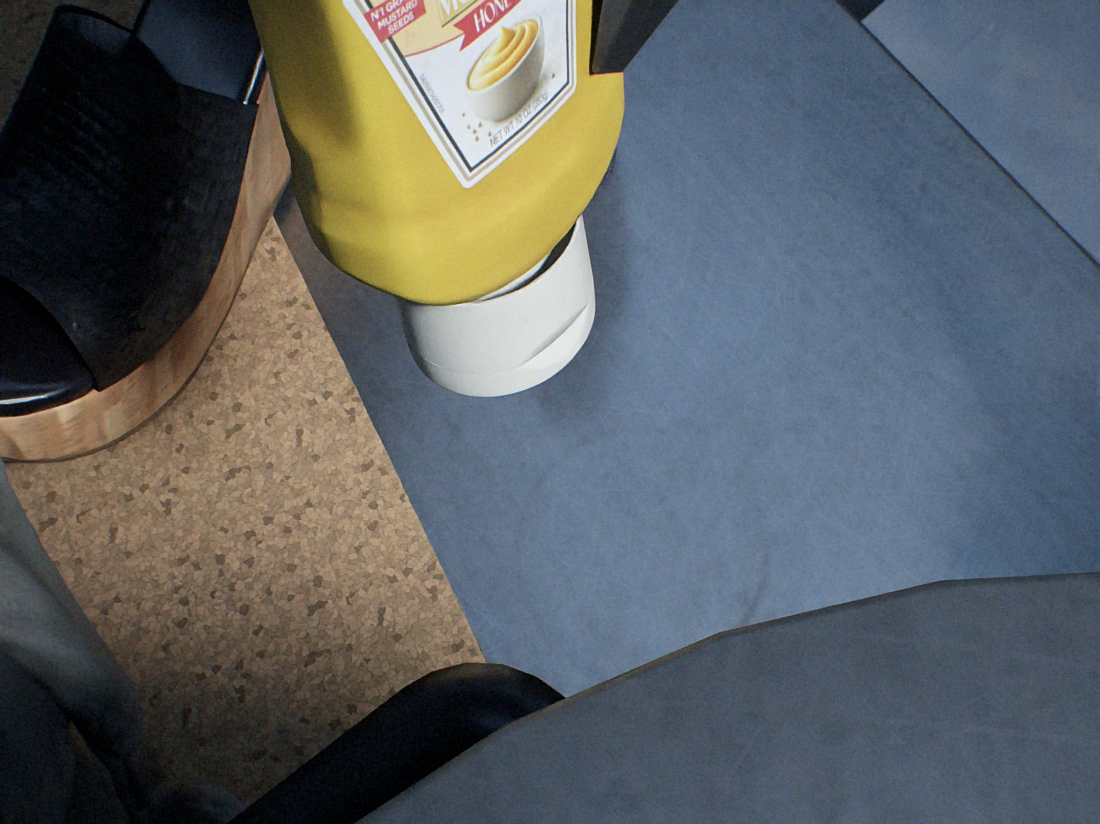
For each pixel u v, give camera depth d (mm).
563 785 223
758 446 752
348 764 285
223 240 744
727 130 818
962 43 889
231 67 746
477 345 430
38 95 699
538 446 756
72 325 697
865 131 815
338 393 764
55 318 695
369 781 285
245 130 741
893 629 231
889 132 814
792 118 819
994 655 227
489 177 401
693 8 847
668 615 722
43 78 697
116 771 631
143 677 715
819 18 842
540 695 290
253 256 794
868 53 832
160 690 713
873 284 781
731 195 803
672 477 747
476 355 432
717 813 217
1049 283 778
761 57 834
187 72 750
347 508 742
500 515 743
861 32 837
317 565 732
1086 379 758
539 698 289
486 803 223
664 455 752
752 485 744
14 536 592
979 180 801
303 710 707
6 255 699
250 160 757
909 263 785
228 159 731
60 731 530
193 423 761
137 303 710
